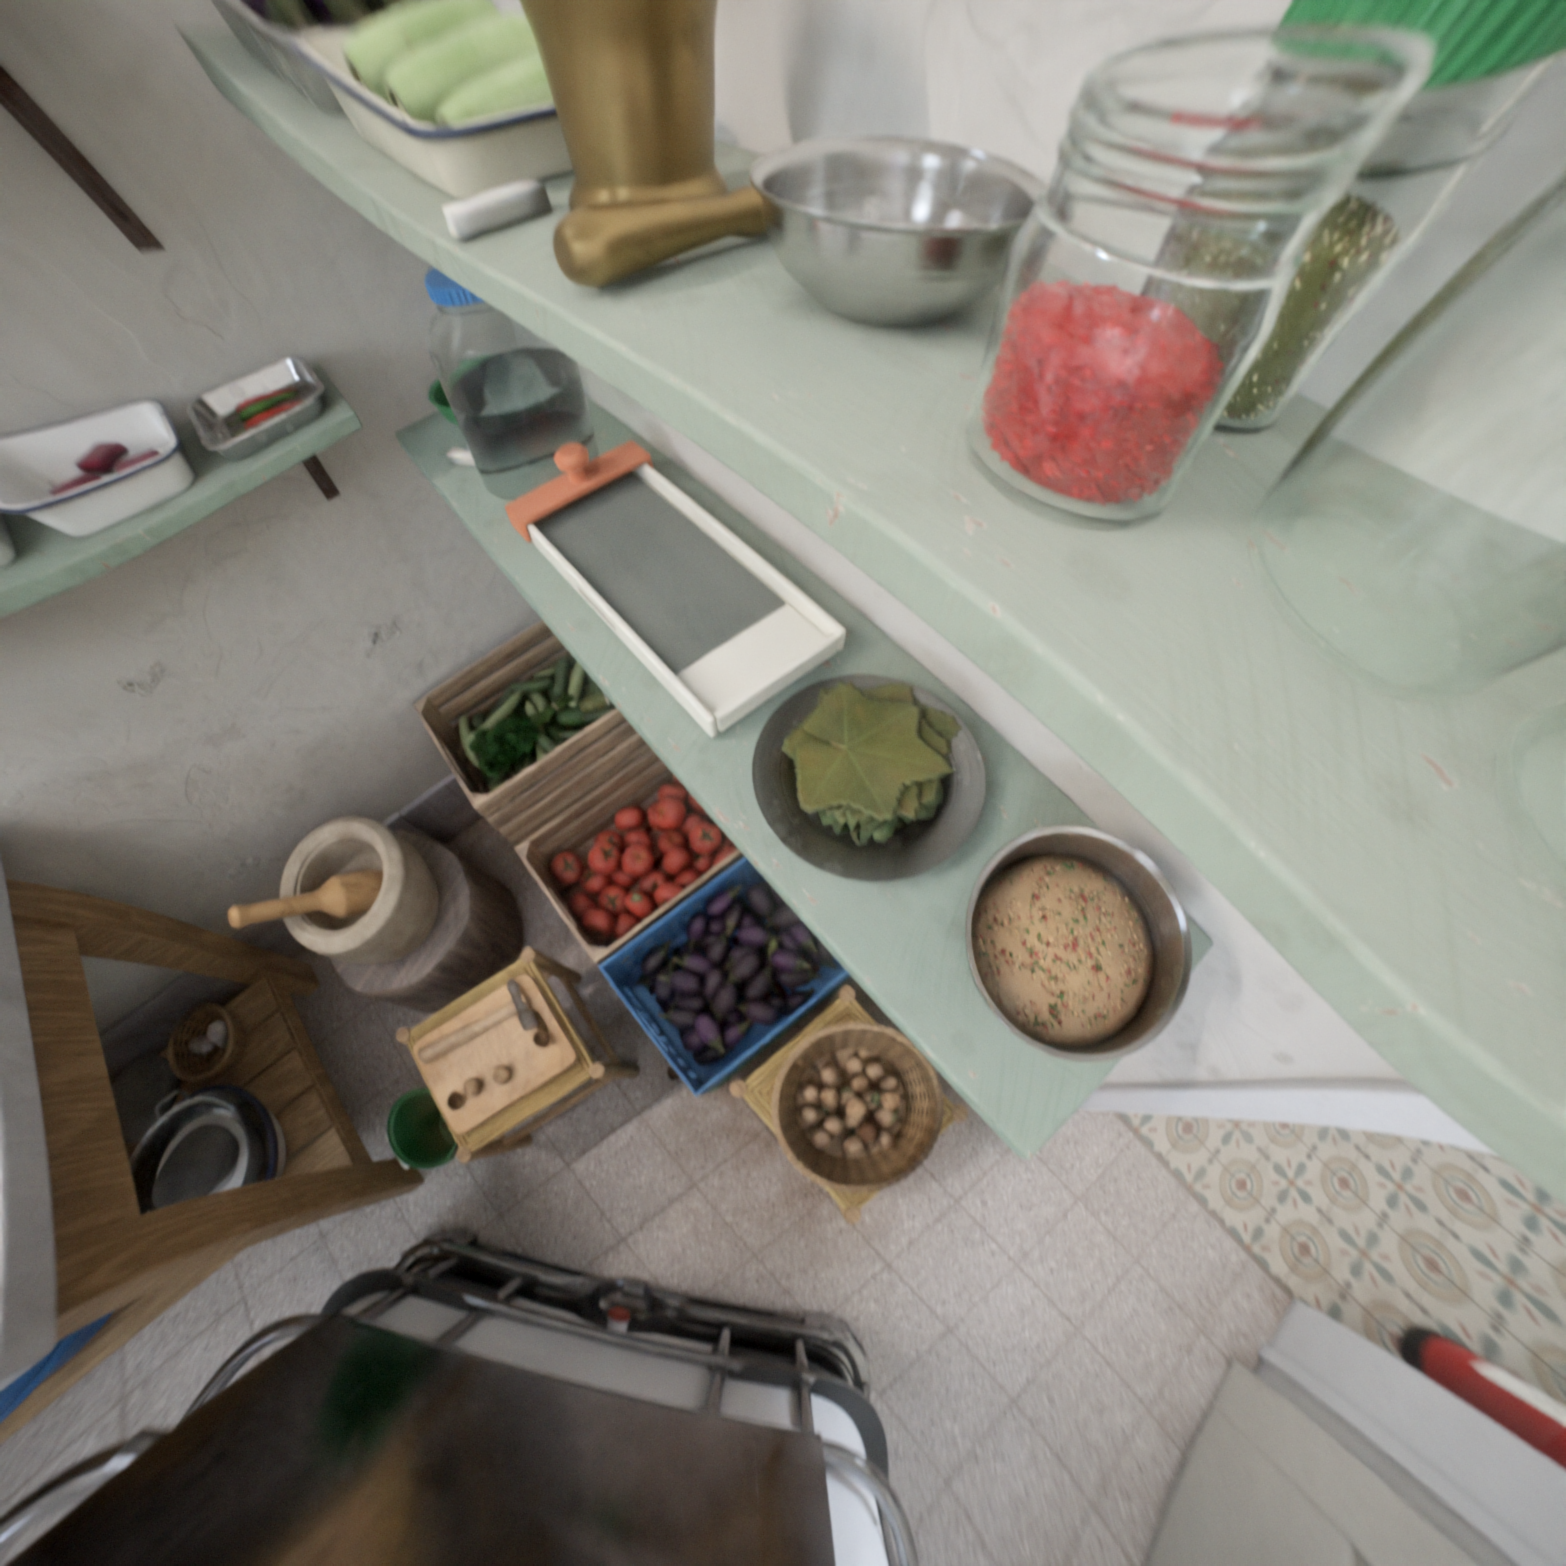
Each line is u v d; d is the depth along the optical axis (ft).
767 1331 3.502
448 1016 3.743
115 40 1.562
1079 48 0.671
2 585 1.671
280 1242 3.916
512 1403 2.152
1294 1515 2.954
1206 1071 1.919
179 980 4.075
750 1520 1.815
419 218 0.971
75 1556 1.579
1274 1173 4.128
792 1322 3.576
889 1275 3.953
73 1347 3.058
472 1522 1.660
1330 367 0.670
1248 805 0.434
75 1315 1.959
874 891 1.615
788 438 0.611
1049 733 1.643
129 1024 3.979
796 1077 3.530
